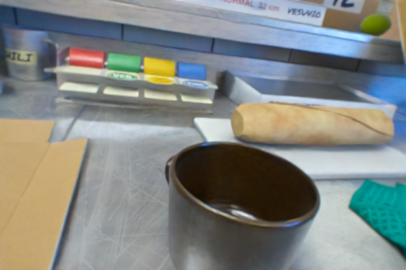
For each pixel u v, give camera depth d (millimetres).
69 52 495
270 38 539
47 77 534
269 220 231
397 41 595
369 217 264
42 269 164
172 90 479
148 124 412
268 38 538
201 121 422
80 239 203
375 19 754
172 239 186
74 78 442
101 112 426
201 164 228
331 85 703
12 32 473
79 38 571
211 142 228
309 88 624
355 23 867
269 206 231
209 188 240
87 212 228
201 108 503
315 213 163
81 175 273
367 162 376
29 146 302
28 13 562
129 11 473
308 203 188
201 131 395
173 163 187
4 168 260
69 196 224
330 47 570
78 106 434
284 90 567
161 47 609
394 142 508
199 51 629
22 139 311
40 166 271
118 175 282
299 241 165
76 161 273
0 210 213
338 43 570
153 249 204
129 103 470
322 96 567
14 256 175
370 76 741
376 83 753
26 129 324
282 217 218
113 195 252
